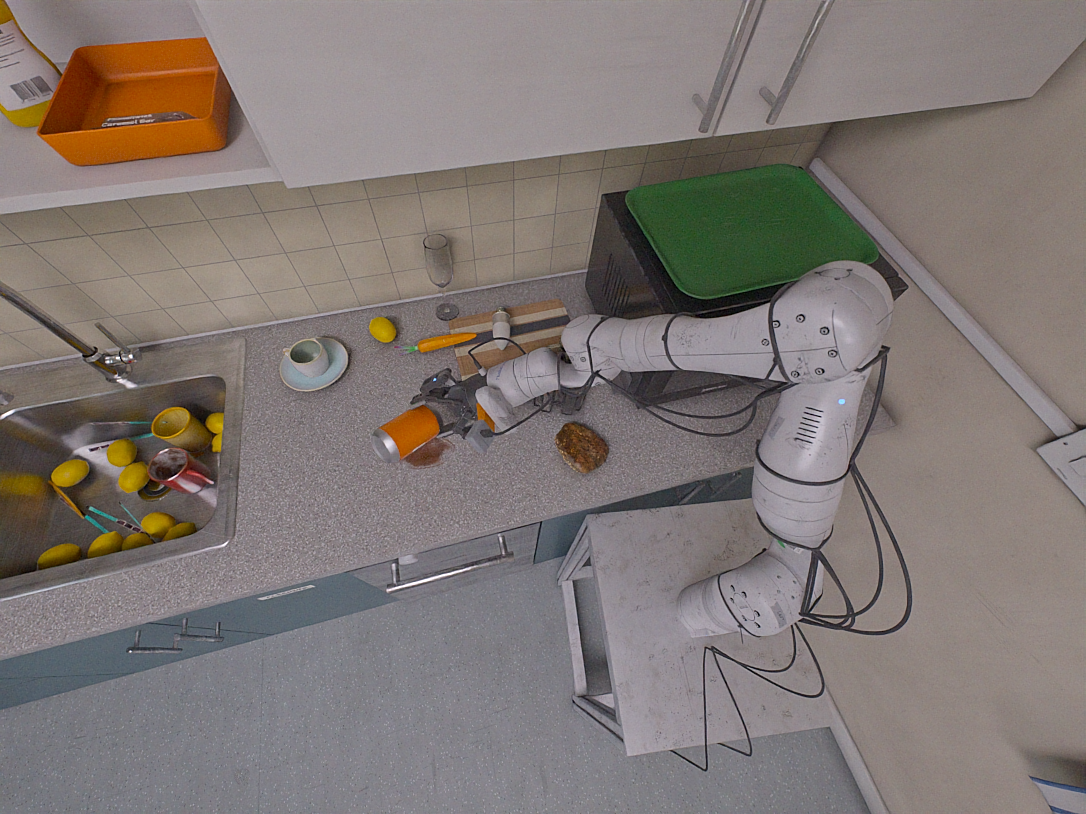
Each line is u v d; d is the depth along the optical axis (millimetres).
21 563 938
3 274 841
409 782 1376
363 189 882
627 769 1411
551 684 1517
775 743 1458
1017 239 763
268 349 1069
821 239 900
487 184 942
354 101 462
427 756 1409
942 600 1026
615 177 1009
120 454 1052
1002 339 813
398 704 1474
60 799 1327
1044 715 872
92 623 771
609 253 978
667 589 905
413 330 1114
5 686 1099
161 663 1365
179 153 513
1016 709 919
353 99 461
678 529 967
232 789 1353
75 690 1461
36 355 1012
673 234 891
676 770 1414
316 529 864
